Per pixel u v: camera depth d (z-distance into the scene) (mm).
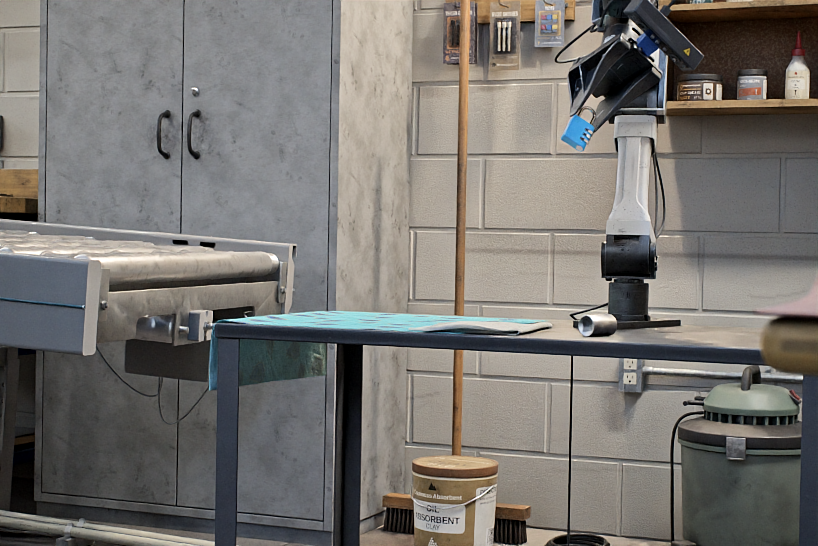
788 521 3423
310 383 3767
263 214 3813
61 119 4055
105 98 3998
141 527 3966
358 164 3836
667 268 3889
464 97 3880
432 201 4149
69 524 3656
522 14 4015
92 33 4011
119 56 3978
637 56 2026
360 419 2610
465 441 4120
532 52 4027
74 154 4040
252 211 3826
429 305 4157
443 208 4136
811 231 3744
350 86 3779
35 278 2667
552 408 4019
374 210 3935
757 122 3792
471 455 4114
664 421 3899
